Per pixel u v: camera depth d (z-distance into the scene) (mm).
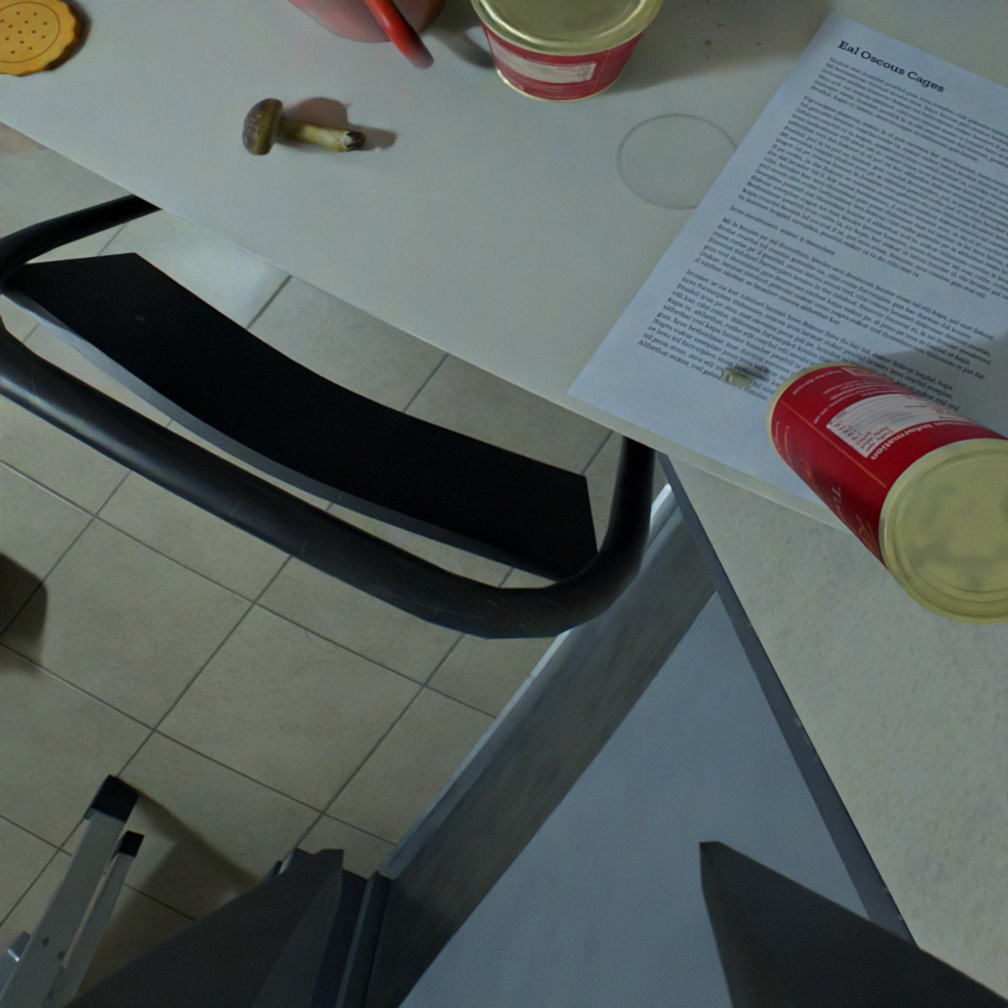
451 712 826
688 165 326
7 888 715
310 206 313
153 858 741
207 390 311
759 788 442
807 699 322
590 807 573
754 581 438
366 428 352
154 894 725
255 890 51
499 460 370
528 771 707
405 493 295
